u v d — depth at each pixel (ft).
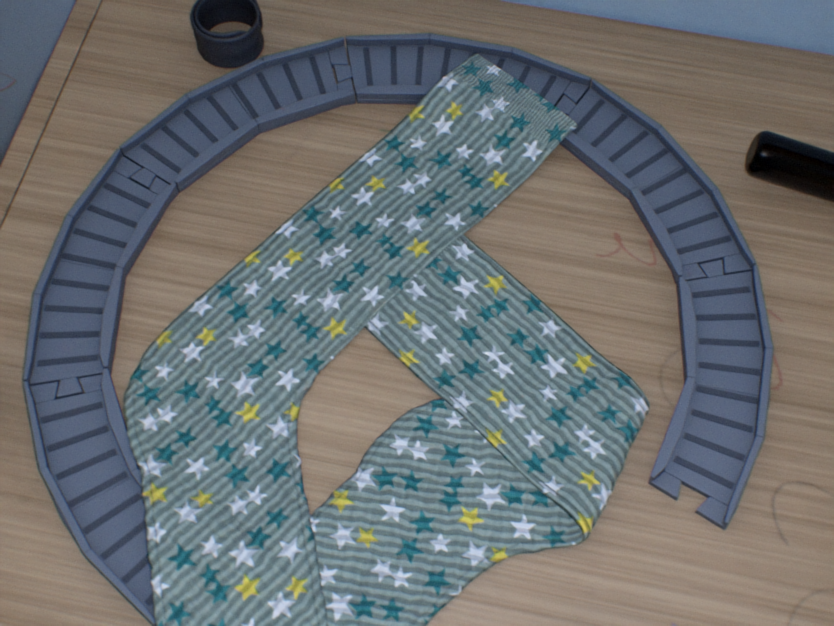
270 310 2.586
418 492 2.399
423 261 2.626
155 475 2.384
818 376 2.525
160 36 2.947
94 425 2.464
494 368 2.519
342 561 2.336
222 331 2.564
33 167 2.773
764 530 2.374
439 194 2.716
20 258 2.663
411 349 2.542
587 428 2.433
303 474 2.431
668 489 2.396
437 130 2.789
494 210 2.715
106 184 2.730
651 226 2.648
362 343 2.565
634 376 2.527
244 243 2.678
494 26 2.957
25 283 2.634
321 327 2.565
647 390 2.512
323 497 2.409
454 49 2.904
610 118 2.809
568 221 2.701
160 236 2.687
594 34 2.944
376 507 2.385
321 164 2.773
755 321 2.566
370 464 2.426
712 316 2.570
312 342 2.551
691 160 2.726
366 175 2.742
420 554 2.341
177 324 2.572
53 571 2.343
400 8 2.984
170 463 2.413
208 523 2.344
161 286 2.630
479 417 2.456
